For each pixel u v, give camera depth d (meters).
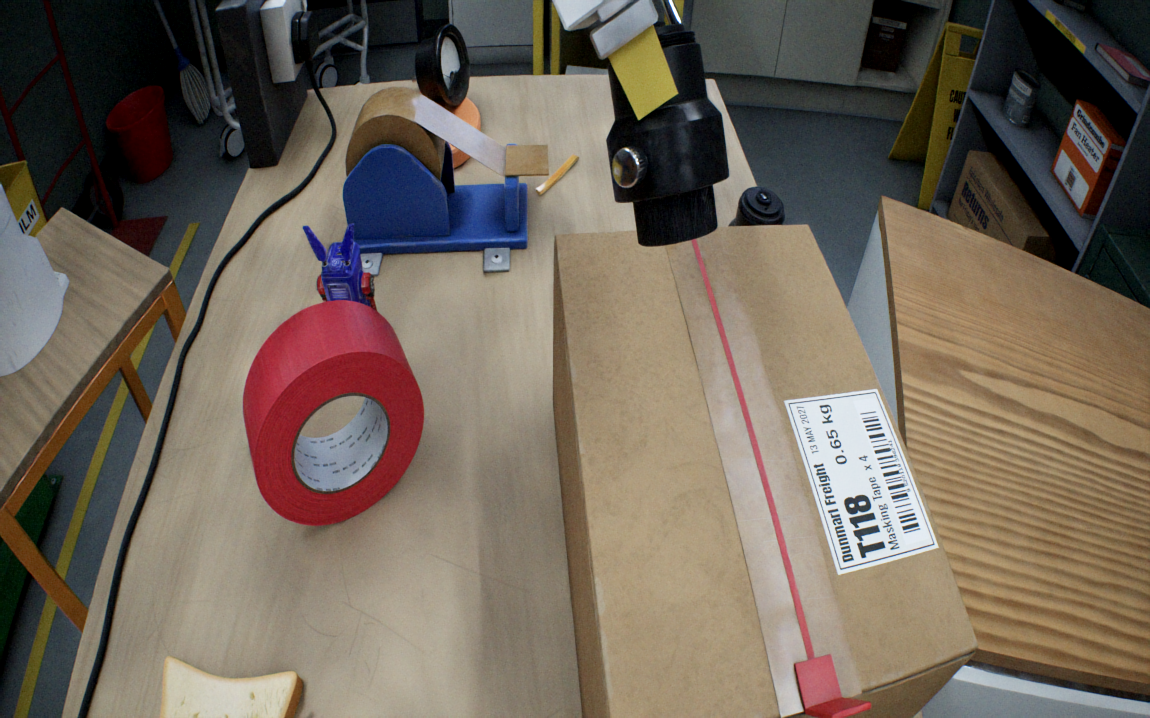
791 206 2.279
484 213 0.715
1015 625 0.522
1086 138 1.464
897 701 0.307
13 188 1.353
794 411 0.382
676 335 0.417
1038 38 1.797
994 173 1.908
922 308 0.789
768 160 2.454
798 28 2.434
